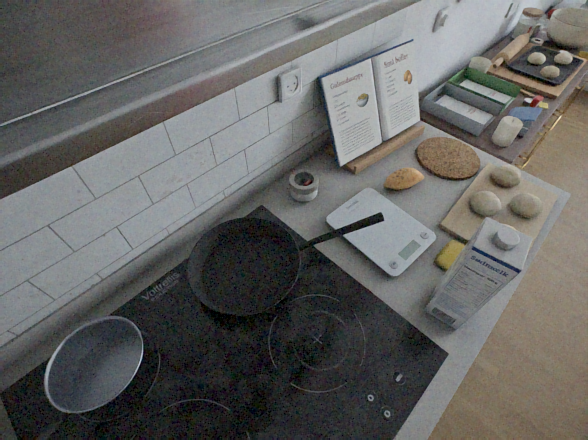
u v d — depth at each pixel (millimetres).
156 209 623
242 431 510
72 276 567
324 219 784
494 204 758
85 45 128
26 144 116
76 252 546
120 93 138
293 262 687
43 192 454
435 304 605
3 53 112
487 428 1279
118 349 579
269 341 598
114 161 505
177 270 688
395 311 638
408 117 969
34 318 558
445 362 582
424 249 714
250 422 518
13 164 114
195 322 619
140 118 138
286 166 864
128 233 605
